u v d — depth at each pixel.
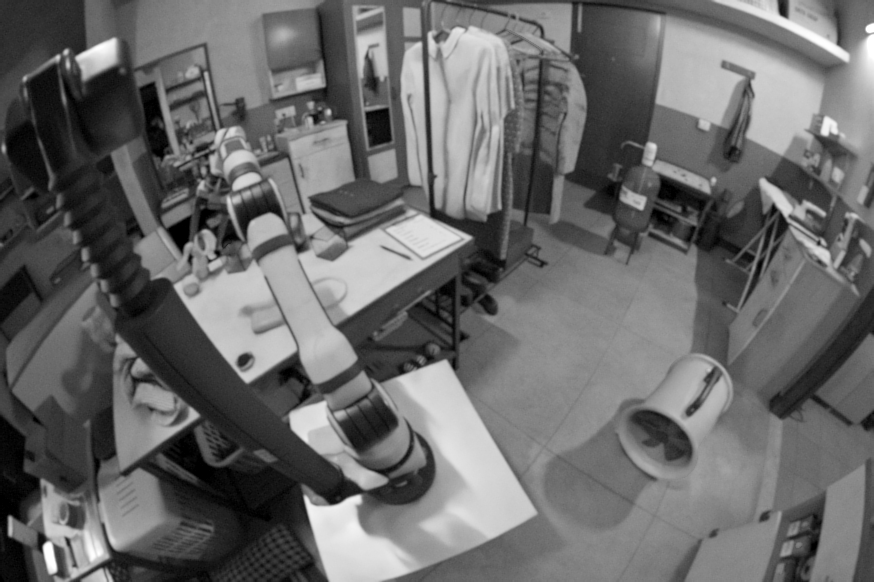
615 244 2.237
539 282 1.894
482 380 1.364
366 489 0.362
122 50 0.067
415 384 0.716
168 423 0.418
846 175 0.603
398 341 1.354
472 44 0.766
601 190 3.024
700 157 2.040
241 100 1.740
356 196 1.041
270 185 0.312
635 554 0.664
